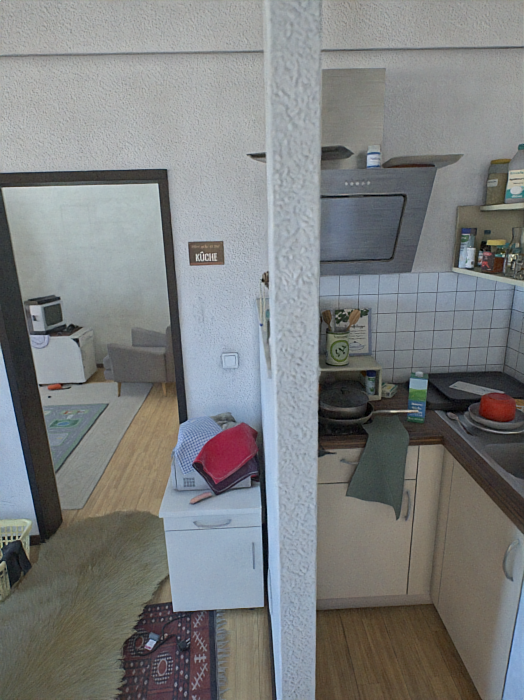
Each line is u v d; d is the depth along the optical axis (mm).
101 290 5371
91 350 5259
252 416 2332
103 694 1643
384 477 1724
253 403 2311
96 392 4784
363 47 1838
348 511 1823
